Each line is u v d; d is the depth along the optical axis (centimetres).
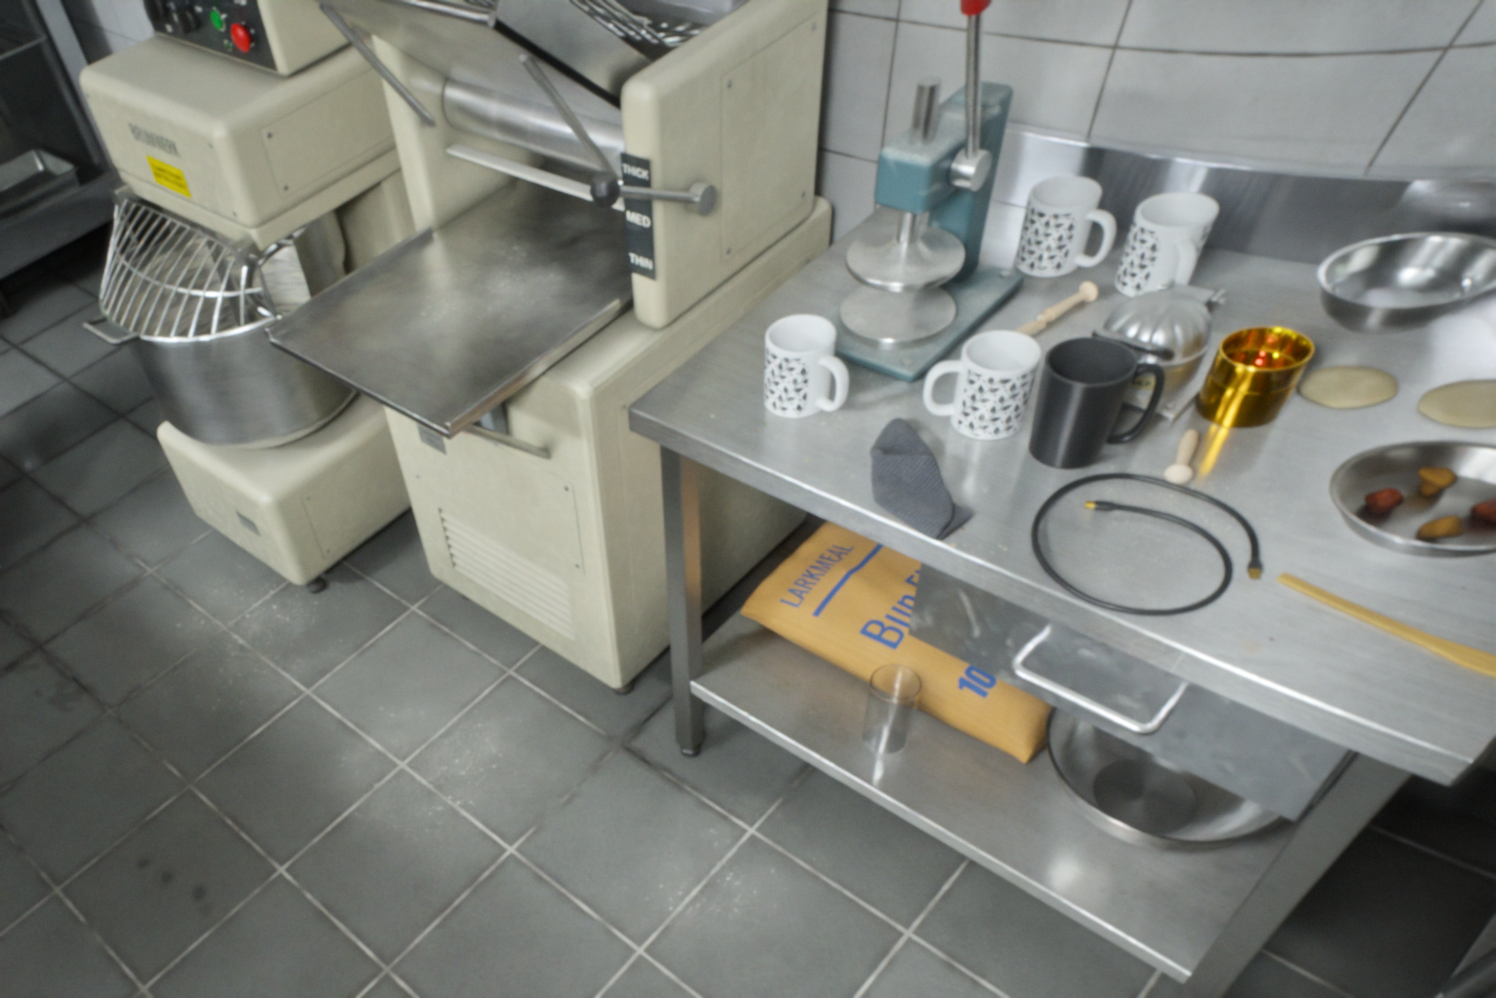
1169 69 144.1
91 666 245.5
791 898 185.6
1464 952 152.0
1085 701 119.2
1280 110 139.8
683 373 150.2
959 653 133.9
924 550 125.6
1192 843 146.6
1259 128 141.9
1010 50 154.5
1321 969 167.2
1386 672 105.0
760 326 154.4
